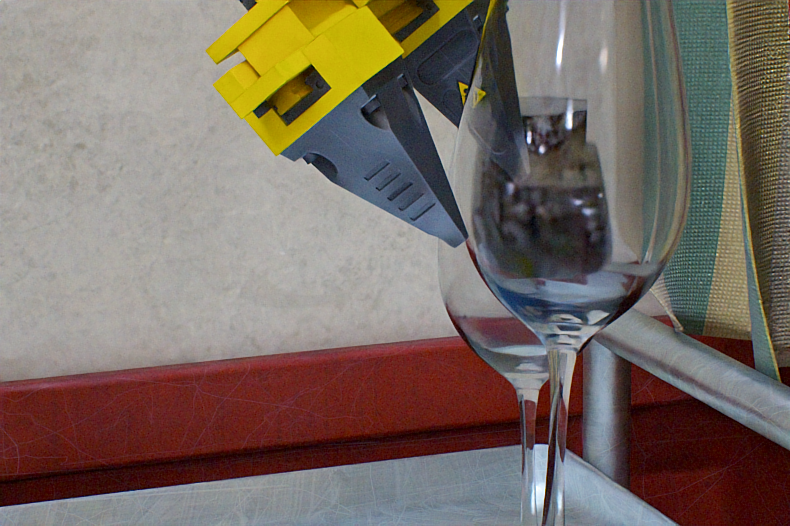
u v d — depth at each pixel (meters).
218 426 1.185
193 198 1.172
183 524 1.149
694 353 1.070
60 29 1.132
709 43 1.109
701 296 1.134
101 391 1.160
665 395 1.269
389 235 1.212
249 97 0.703
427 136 0.755
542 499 1.199
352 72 0.714
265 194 1.185
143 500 1.139
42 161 1.142
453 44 0.827
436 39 0.828
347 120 0.724
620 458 1.181
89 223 1.157
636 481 1.293
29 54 1.129
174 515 1.146
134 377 1.166
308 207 1.194
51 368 1.166
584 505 1.174
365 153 0.733
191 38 1.155
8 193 1.140
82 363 1.171
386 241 1.212
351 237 1.205
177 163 1.166
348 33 0.727
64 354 1.166
